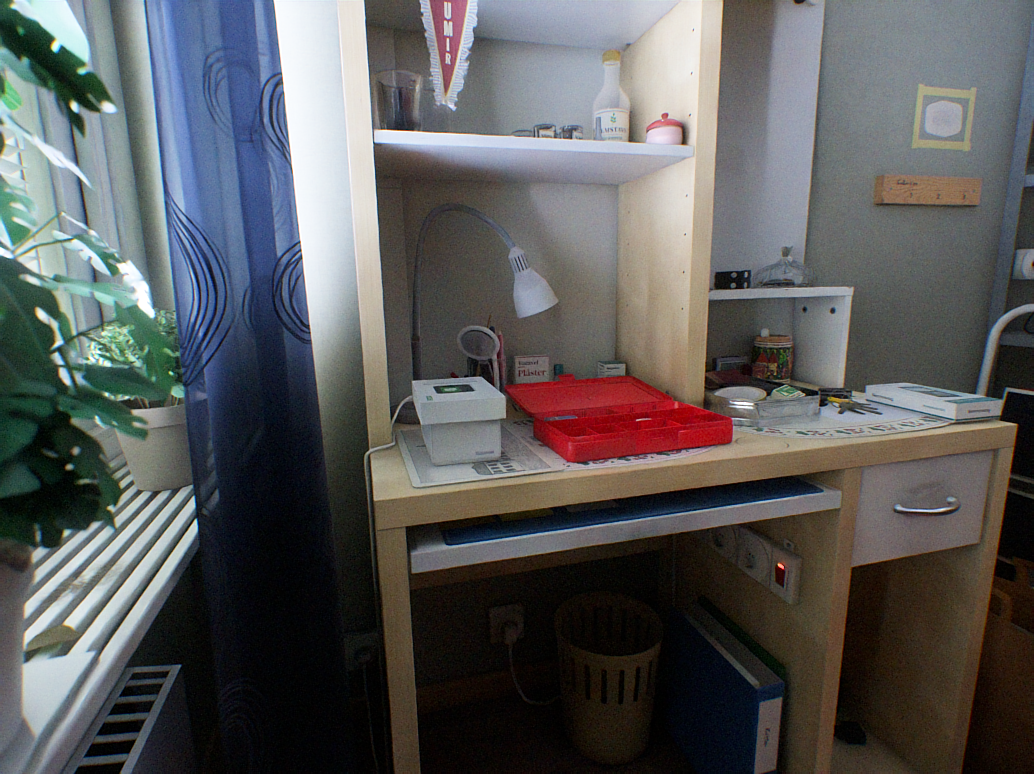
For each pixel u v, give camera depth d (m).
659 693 1.339
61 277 0.360
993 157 1.456
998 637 0.994
